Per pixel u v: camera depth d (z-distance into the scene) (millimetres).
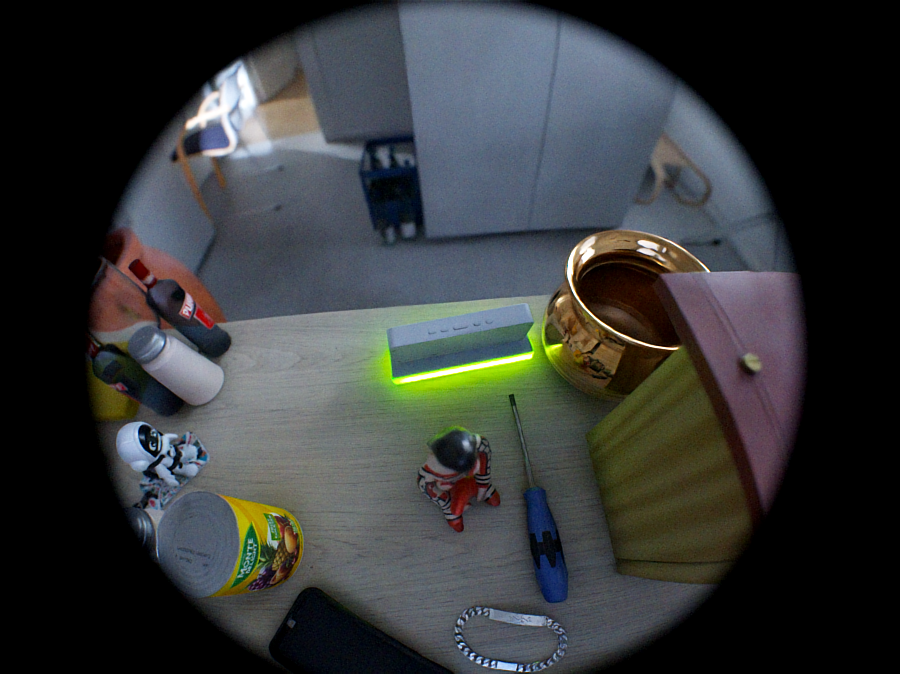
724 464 138
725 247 1518
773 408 117
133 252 654
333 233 1693
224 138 1582
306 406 348
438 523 280
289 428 335
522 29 827
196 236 1564
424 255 1559
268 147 2397
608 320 373
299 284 1500
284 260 1601
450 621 238
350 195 1886
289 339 398
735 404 120
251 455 320
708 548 144
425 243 1606
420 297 1415
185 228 1478
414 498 293
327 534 278
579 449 309
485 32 838
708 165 1581
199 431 336
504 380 353
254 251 1661
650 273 307
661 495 191
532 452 310
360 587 254
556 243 1561
